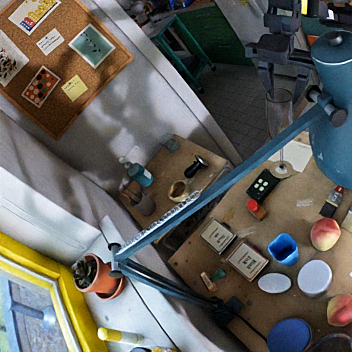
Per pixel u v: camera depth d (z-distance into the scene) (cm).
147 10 339.3
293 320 44.7
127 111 116.3
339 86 17.4
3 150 55.6
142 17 230.0
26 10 71.7
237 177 24.8
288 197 73.5
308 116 21.2
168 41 306.0
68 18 83.3
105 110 110.5
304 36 158.9
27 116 91.0
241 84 249.6
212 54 278.6
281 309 55.6
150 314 44.7
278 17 34.1
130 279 52.9
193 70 275.0
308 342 39.5
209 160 105.3
